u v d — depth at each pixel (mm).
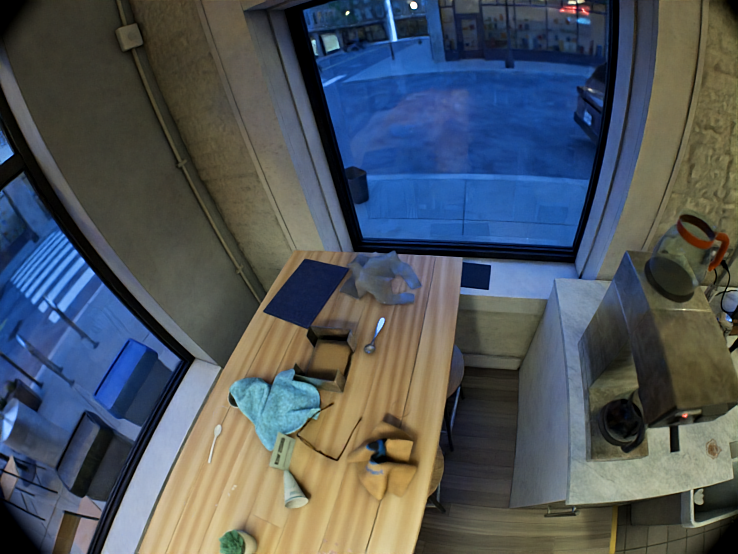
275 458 683
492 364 1833
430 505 1131
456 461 1485
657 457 568
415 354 918
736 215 668
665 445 581
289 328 1083
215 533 563
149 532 539
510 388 1738
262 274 1809
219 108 1047
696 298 466
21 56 382
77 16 517
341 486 657
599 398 736
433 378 847
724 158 578
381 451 636
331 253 1355
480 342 1724
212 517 600
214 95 1002
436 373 857
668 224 853
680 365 382
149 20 768
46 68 495
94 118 752
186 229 1297
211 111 1058
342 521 586
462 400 1757
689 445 538
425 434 729
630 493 530
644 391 457
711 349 371
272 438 758
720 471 414
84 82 664
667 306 482
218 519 596
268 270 1762
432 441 711
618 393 724
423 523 1254
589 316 1015
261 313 1163
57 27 463
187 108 1071
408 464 677
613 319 673
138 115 942
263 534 566
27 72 430
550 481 788
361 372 905
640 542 782
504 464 1404
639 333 525
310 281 1241
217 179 1338
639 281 551
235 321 1666
